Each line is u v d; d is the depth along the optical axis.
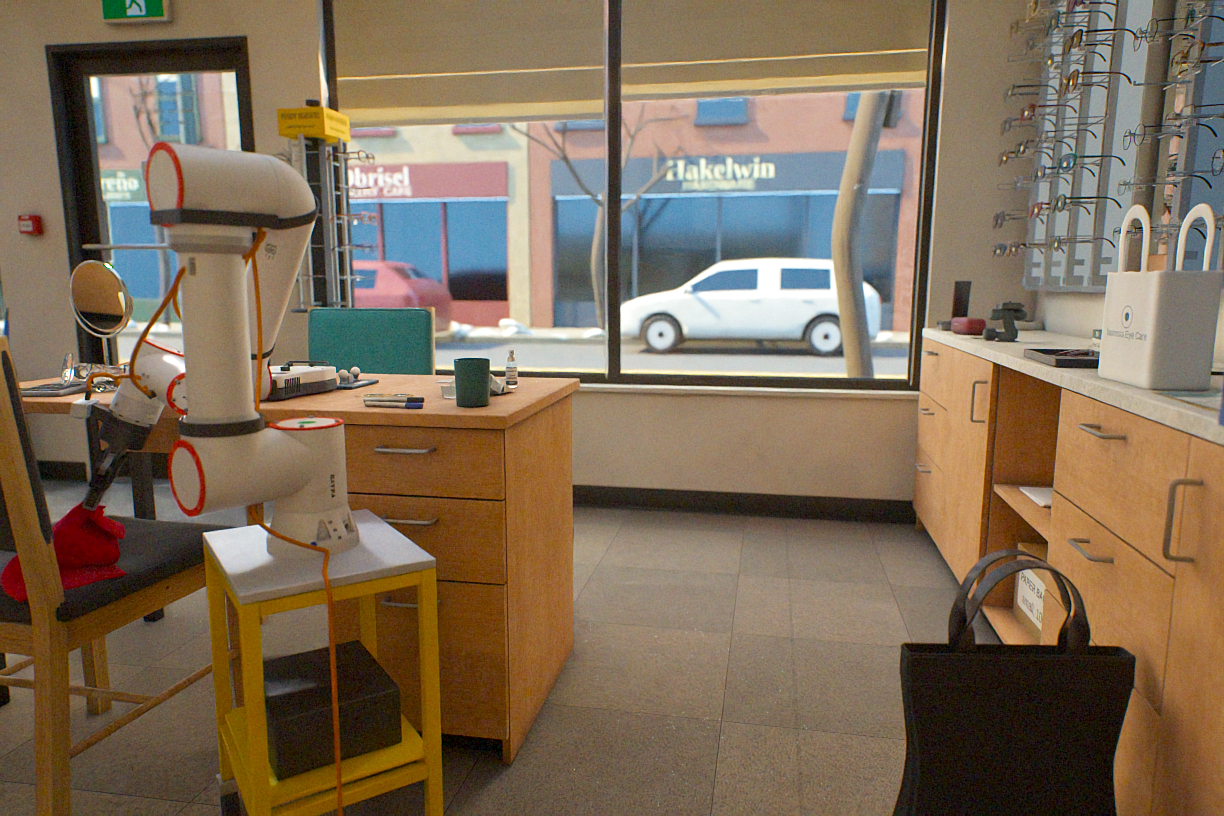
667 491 3.715
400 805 1.643
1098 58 2.584
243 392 1.273
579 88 3.556
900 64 3.308
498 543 1.686
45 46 3.947
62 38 3.929
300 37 3.713
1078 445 1.633
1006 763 1.336
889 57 3.311
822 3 3.328
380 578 1.327
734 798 1.664
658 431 3.684
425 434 1.679
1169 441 1.269
